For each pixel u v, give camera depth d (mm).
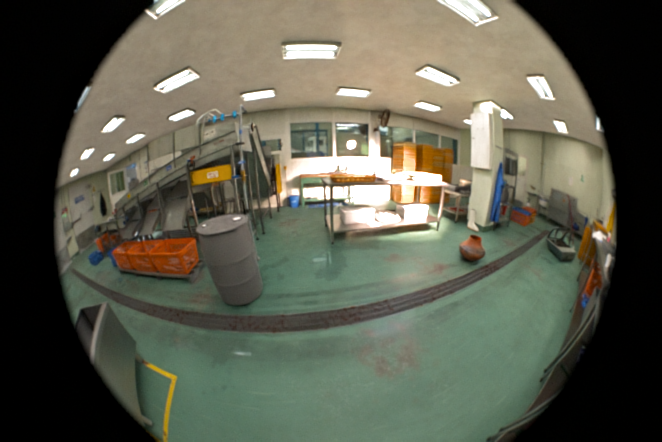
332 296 1518
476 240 1719
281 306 1380
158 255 1304
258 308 1331
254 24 746
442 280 1591
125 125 1175
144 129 1904
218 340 935
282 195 4513
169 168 1524
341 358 925
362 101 3457
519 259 1614
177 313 1051
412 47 1177
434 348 890
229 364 770
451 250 2150
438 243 2378
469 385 517
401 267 1896
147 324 764
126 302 828
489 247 2087
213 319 1126
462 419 307
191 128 1428
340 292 1568
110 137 1027
